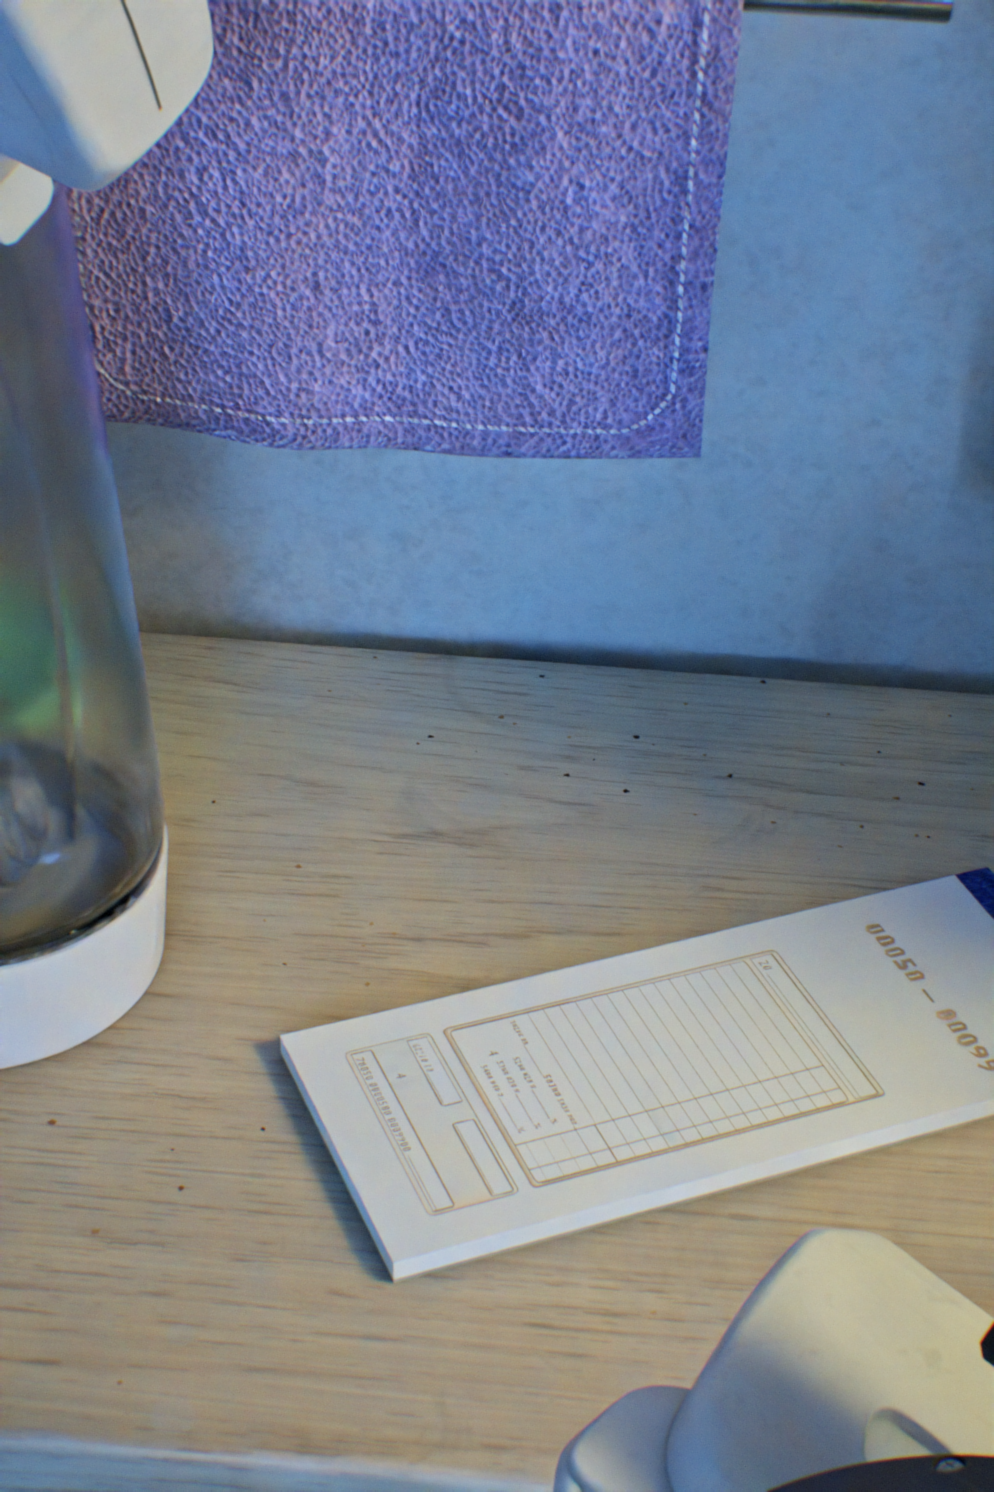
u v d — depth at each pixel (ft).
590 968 2.212
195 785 2.461
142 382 2.381
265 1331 1.880
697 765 2.517
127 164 1.519
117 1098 2.086
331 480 2.637
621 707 2.600
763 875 2.369
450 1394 1.836
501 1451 1.794
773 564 2.645
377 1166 1.998
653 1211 1.996
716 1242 1.971
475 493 2.630
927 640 2.679
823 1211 2.003
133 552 2.706
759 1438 1.201
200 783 2.464
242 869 2.351
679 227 2.247
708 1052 2.125
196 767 2.487
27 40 1.409
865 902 2.304
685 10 2.135
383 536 2.668
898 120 2.374
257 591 2.719
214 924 2.282
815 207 2.428
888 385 2.523
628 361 2.317
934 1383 1.287
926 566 2.630
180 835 2.392
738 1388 1.227
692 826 2.431
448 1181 1.987
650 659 2.722
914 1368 1.291
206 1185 2.005
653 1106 2.067
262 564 2.700
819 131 2.387
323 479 2.637
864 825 2.441
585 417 2.348
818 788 2.490
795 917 2.282
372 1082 2.080
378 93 2.212
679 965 2.220
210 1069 2.120
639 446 2.367
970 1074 2.112
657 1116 2.057
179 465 2.643
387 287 2.312
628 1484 1.207
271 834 2.398
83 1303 1.898
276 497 2.654
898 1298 1.335
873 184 2.411
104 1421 1.805
